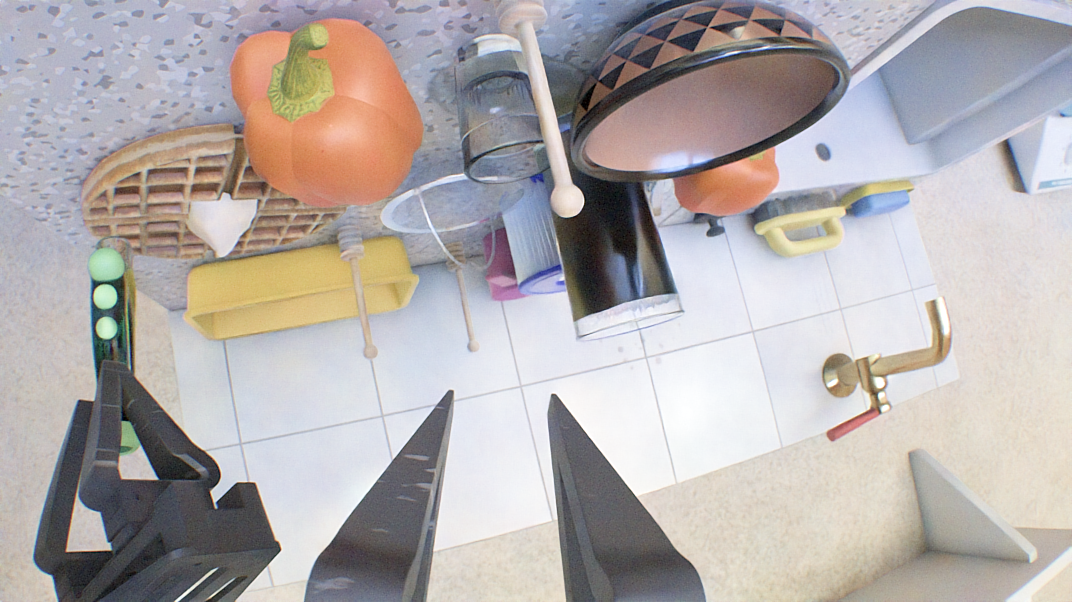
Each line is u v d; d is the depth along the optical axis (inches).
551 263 19.22
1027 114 24.57
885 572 29.68
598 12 11.54
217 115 11.53
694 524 27.70
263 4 8.87
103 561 8.47
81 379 22.45
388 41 10.87
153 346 23.58
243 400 23.85
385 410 25.22
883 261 33.42
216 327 23.10
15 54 7.59
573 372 27.53
